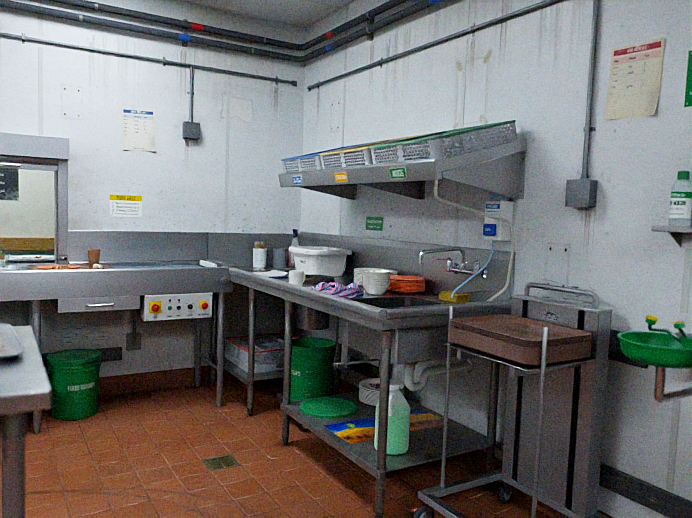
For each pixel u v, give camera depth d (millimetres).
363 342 2656
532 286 2491
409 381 2806
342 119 4078
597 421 2239
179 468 2906
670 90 2111
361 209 3885
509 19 2762
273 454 3116
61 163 3650
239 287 4432
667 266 2127
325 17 4275
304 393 3479
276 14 4262
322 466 2990
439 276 3177
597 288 2374
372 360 2694
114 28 3820
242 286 4444
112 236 3905
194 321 4272
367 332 2626
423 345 2543
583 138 2423
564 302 2370
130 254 3976
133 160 3953
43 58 3624
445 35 3151
